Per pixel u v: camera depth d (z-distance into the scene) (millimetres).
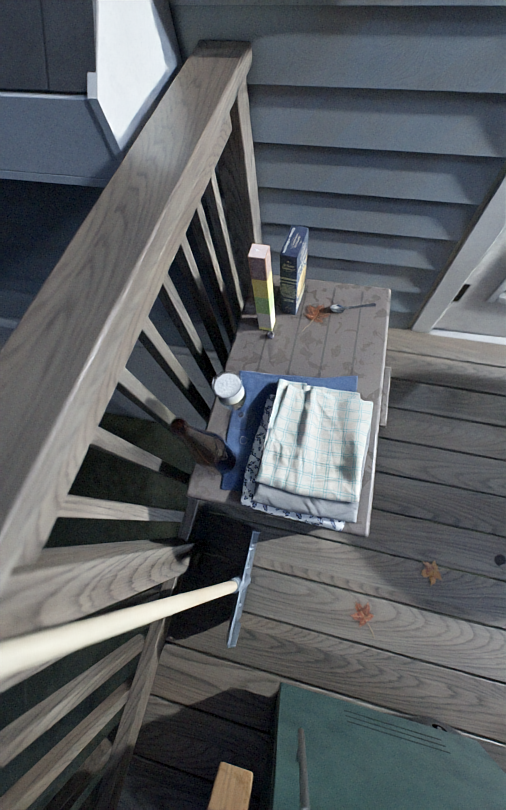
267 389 806
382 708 957
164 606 533
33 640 326
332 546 1139
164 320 1881
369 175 904
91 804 789
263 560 1134
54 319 411
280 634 1044
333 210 1024
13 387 373
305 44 688
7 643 307
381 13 628
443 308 1306
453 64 667
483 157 811
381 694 968
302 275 817
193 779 917
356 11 633
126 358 527
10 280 1845
